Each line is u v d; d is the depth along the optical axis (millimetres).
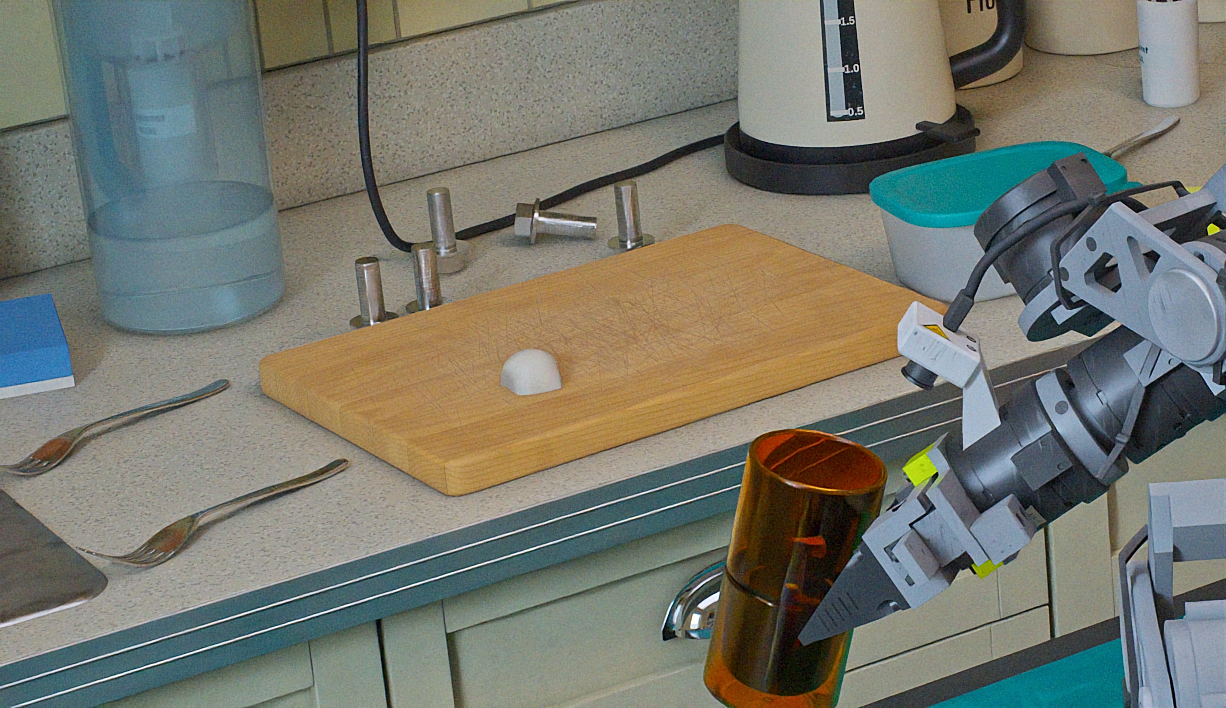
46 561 2035
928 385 1657
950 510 1610
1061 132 2658
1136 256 1586
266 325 2396
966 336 1661
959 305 1650
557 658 2146
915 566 1583
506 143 2713
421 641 2084
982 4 2762
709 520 2169
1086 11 2830
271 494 2112
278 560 2019
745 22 2580
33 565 2032
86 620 1962
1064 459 1631
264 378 2261
